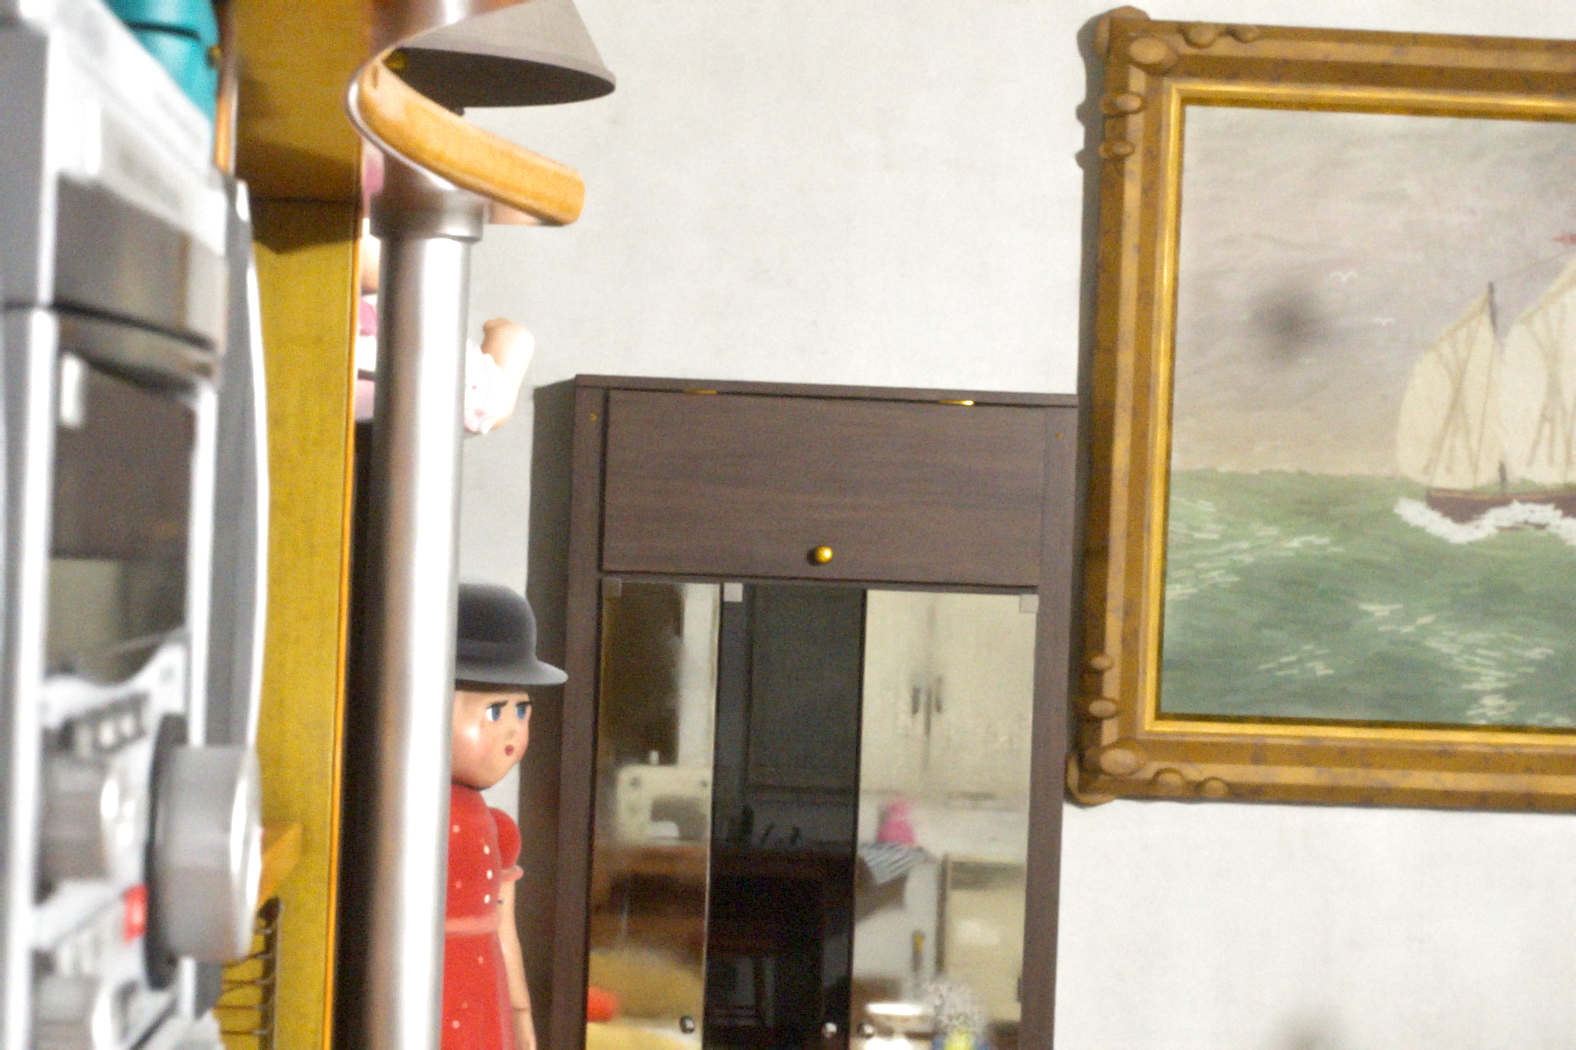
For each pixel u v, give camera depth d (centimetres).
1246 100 409.7
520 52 265.3
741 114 410.0
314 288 203.1
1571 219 413.5
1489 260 413.0
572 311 408.8
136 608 73.7
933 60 411.4
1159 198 408.8
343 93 152.2
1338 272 411.9
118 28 69.0
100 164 63.3
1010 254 412.0
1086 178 412.5
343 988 216.6
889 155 411.1
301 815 203.1
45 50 58.5
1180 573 411.6
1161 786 406.6
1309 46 406.6
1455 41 408.5
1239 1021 413.8
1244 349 411.5
